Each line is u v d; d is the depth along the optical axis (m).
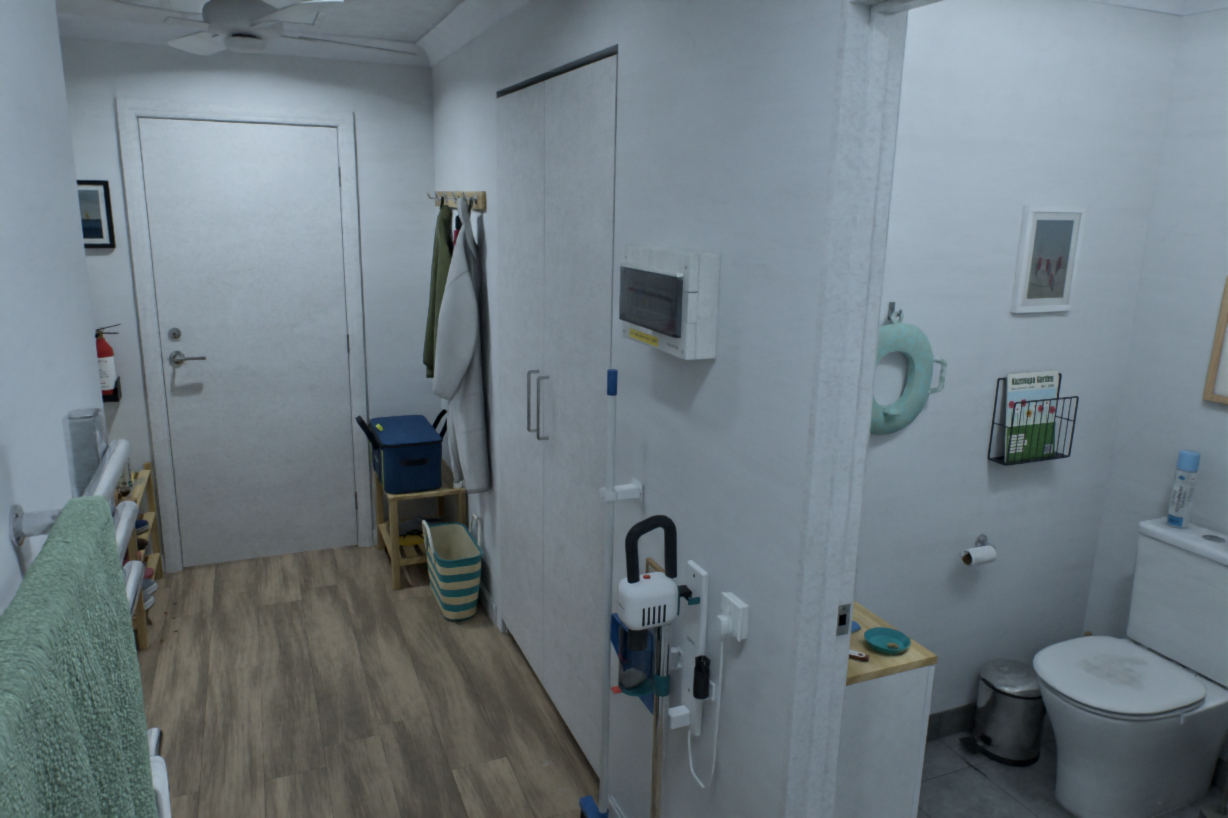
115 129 3.537
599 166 2.192
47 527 0.752
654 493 2.028
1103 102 2.551
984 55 2.339
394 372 4.213
